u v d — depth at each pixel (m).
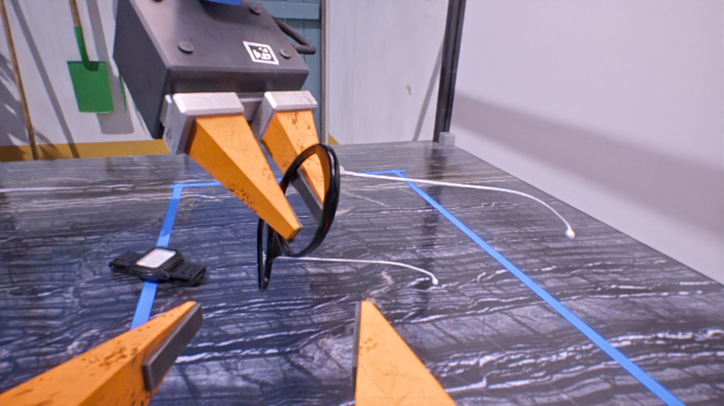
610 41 0.530
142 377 0.100
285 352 0.318
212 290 0.390
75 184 0.631
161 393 0.279
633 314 0.377
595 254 0.480
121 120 2.333
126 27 0.178
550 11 0.624
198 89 0.173
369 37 1.794
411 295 0.393
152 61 0.165
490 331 0.349
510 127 0.737
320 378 0.295
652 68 0.481
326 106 2.673
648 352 0.331
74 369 0.091
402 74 1.480
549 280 0.425
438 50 1.211
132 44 0.177
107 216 0.531
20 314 0.349
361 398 0.079
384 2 1.591
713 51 0.419
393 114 1.596
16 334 0.326
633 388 0.297
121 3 0.177
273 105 0.188
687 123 0.449
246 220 0.533
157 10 0.172
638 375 0.308
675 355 0.329
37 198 0.577
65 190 0.607
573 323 0.362
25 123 2.091
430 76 1.273
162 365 0.106
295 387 0.287
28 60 2.093
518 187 0.685
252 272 0.420
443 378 0.299
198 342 0.325
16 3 1.991
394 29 1.517
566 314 0.373
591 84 0.564
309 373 0.299
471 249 0.481
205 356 0.311
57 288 0.384
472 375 0.303
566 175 0.620
